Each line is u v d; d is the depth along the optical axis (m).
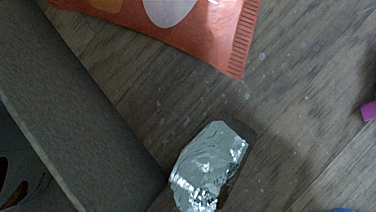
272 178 0.326
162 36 0.336
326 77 0.319
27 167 0.318
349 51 0.315
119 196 0.256
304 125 0.322
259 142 0.328
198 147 0.301
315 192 0.319
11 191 0.310
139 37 0.349
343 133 0.316
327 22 0.319
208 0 0.325
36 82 0.268
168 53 0.344
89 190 0.234
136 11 0.337
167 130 0.343
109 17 0.346
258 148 0.328
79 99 0.305
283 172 0.324
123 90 0.351
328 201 0.317
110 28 0.354
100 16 0.348
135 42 0.350
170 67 0.343
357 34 0.314
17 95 0.239
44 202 0.361
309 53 0.321
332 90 0.318
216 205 0.305
